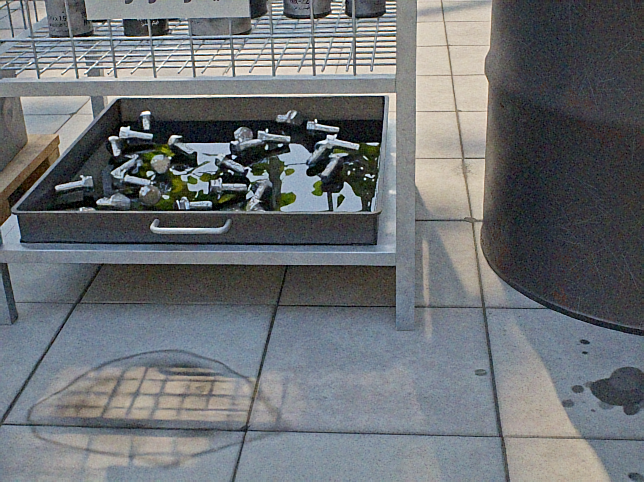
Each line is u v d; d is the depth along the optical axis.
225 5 1.143
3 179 1.643
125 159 1.542
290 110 1.758
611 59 1.163
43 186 1.417
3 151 1.686
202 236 1.304
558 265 1.323
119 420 1.152
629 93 1.165
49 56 1.309
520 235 1.372
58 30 1.377
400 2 1.124
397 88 1.170
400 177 1.220
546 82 1.245
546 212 1.311
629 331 1.288
